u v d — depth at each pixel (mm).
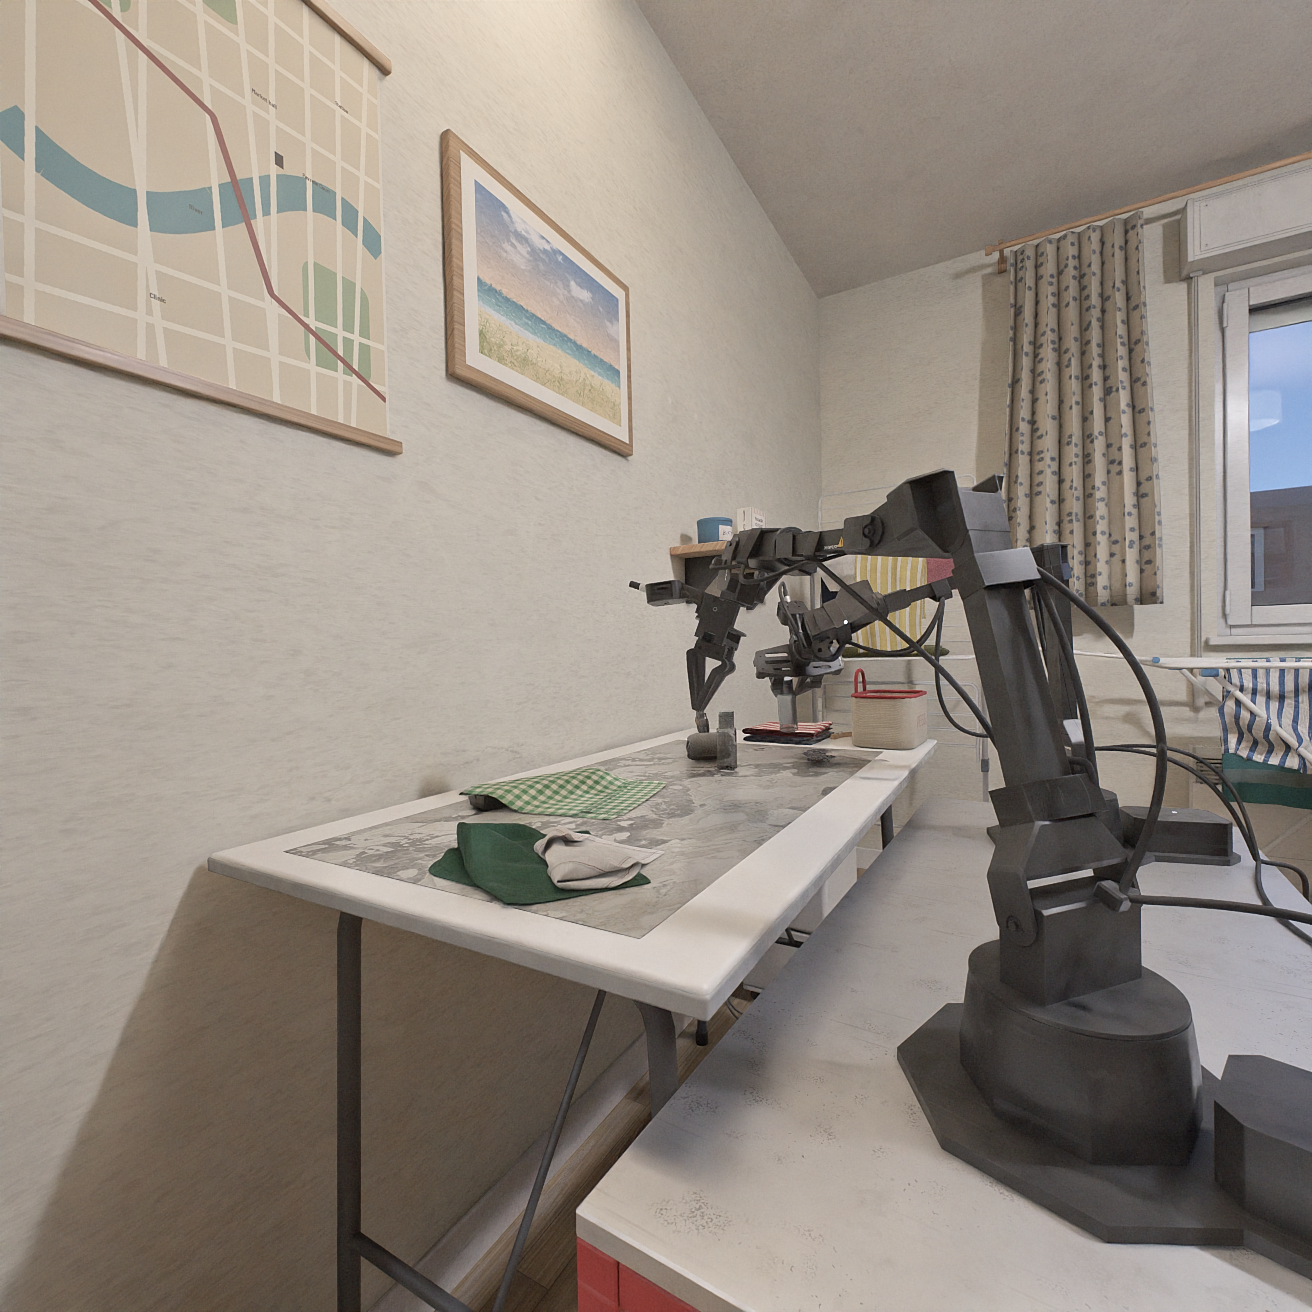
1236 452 2183
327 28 836
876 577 2087
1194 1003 535
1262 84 1781
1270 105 1852
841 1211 346
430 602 973
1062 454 2266
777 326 2359
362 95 879
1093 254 2194
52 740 595
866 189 2156
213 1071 708
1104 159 2046
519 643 1142
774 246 2341
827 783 965
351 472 862
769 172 2069
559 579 1242
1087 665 2367
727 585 788
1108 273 2182
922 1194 355
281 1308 769
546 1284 987
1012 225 2360
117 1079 634
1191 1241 322
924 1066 449
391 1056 904
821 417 2838
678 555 1638
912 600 960
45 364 594
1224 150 2020
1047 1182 351
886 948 644
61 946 598
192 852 693
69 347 599
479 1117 1046
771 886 558
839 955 631
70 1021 603
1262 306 2168
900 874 849
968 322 2536
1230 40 1647
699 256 1797
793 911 531
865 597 978
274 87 775
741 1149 390
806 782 976
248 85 749
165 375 666
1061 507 2275
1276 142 1992
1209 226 2063
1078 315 2238
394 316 923
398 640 923
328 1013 824
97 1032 621
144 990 654
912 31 1603
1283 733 1596
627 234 1471
